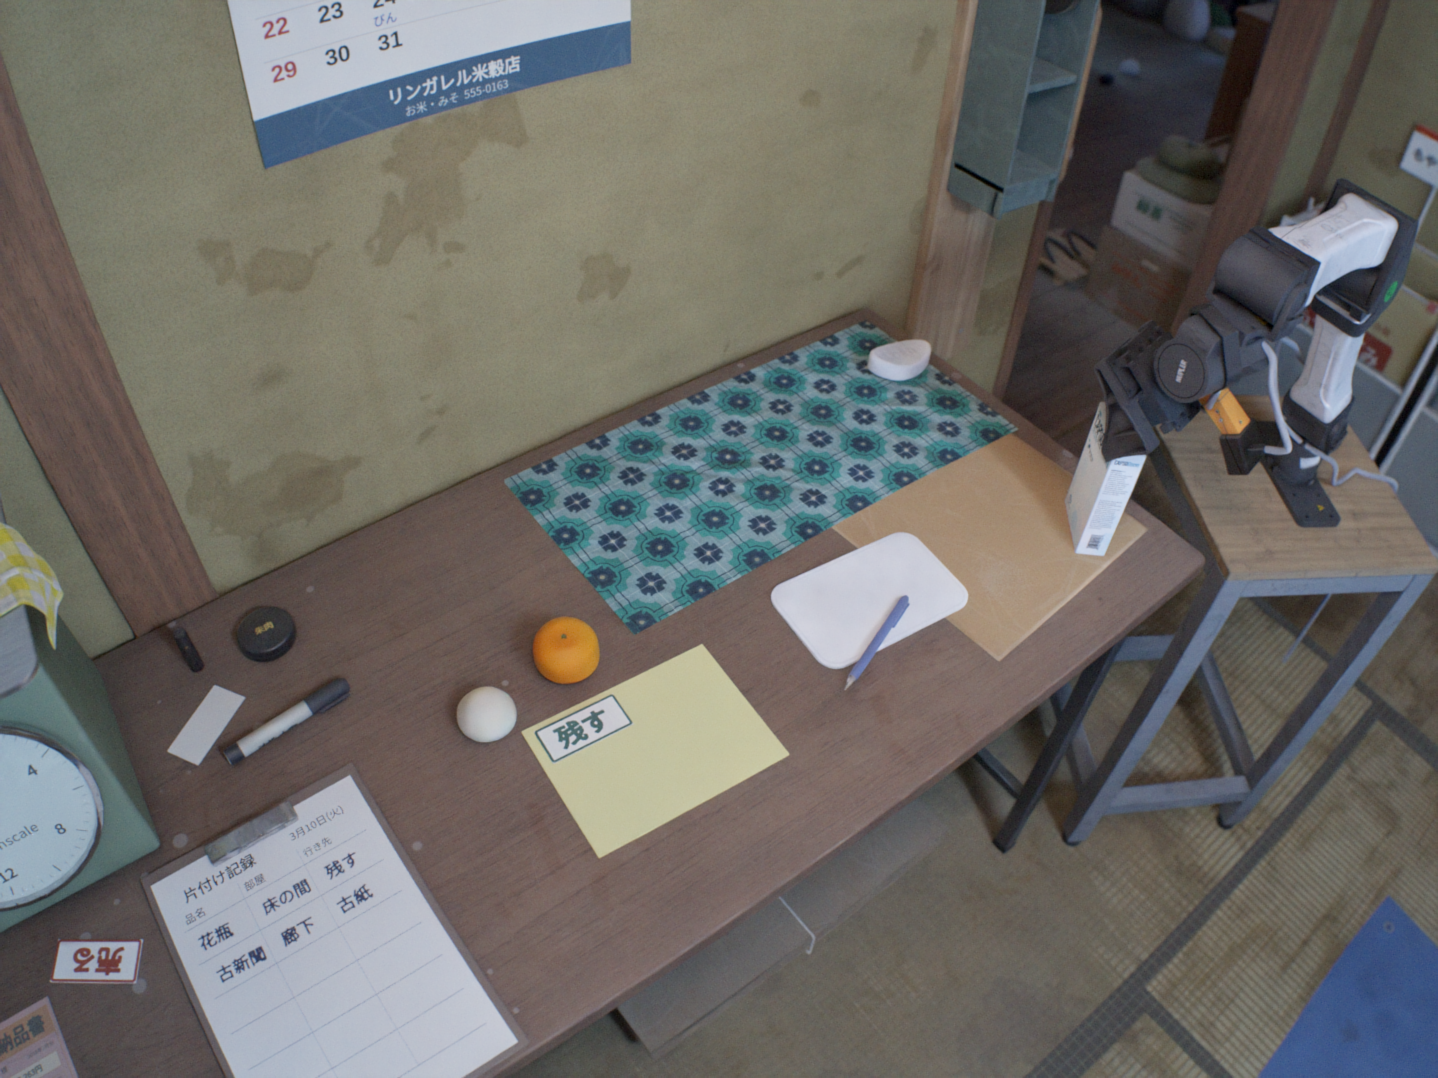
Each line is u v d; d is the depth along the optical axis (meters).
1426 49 1.894
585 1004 0.765
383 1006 0.749
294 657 0.985
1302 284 0.778
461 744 0.926
